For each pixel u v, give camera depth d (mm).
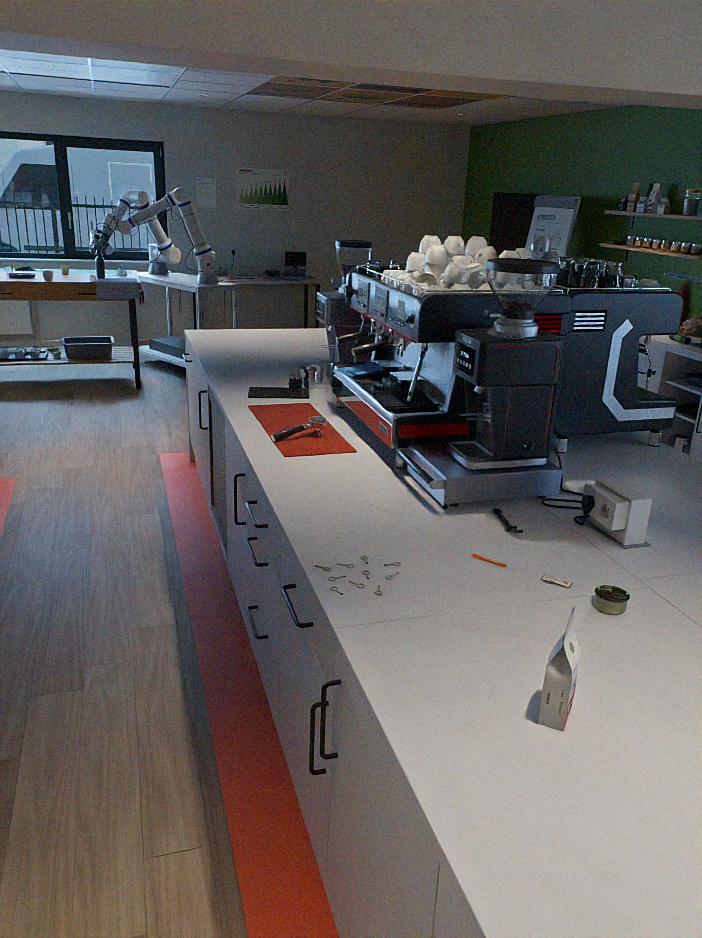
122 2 1713
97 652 3105
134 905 2049
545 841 1168
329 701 1798
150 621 3334
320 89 6157
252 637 2942
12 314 8164
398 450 2572
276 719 2713
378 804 1469
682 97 2248
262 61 1887
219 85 6126
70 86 6805
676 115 5796
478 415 2510
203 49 1789
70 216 8184
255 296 8945
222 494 3683
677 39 2120
